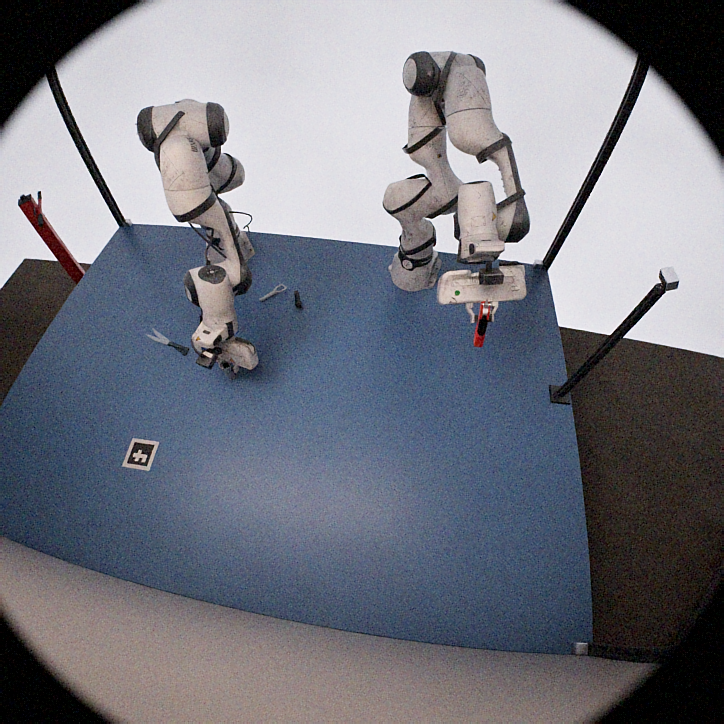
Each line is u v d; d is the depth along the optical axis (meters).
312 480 0.989
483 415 1.091
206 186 0.835
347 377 1.155
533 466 1.010
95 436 1.043
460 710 0.296
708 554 1.607
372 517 0.941
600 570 1.610
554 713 0.285
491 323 1.271
